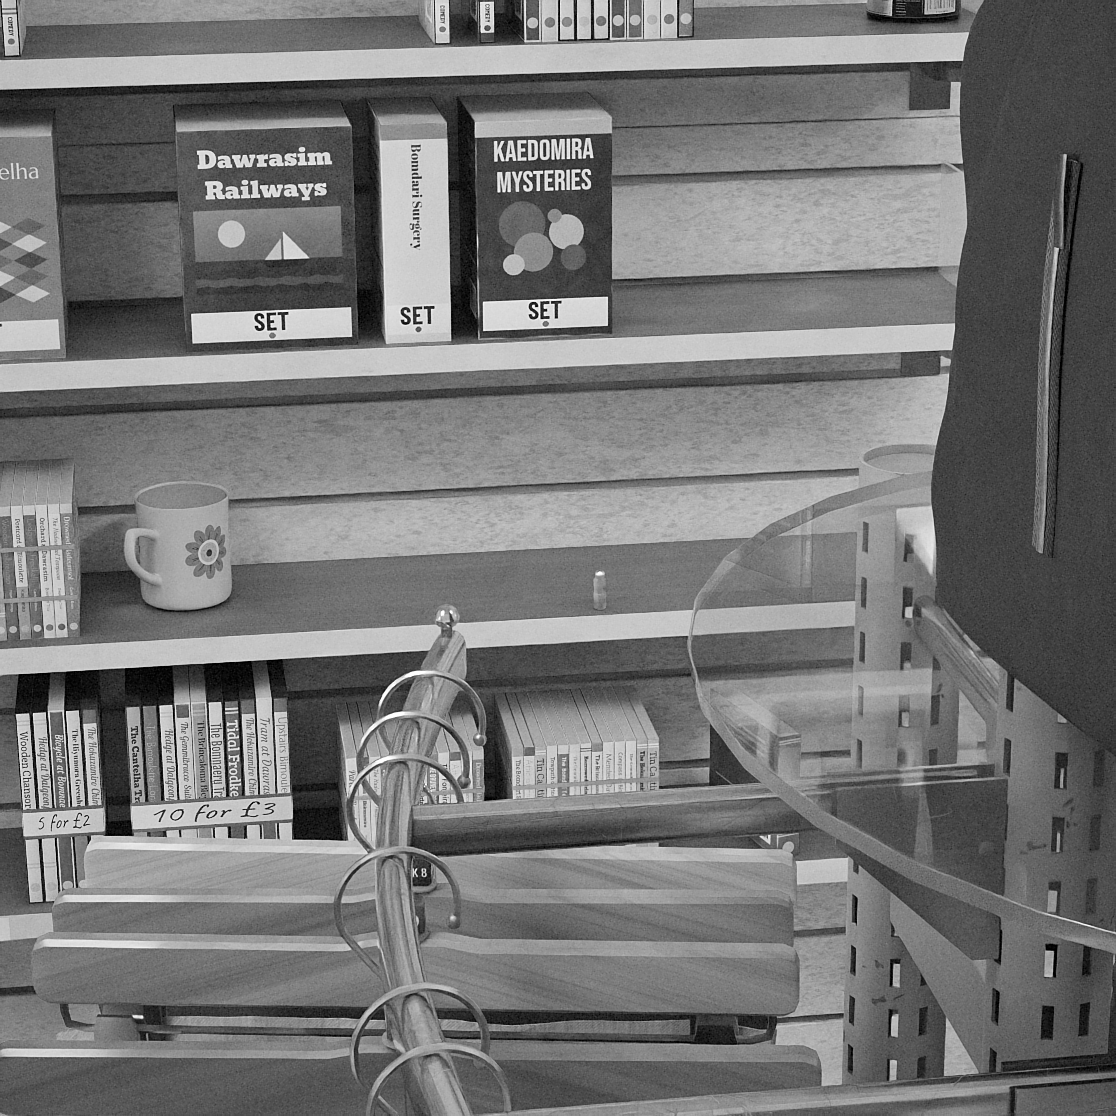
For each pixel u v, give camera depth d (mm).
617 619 2581
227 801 2605
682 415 2742
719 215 2684
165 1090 1168
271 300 2455
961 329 1067
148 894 1309
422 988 1021
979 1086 969
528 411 2718
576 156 2454
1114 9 948
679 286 2681
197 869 1361
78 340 2501
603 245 2483
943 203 2712
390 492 2736
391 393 2705
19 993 2837
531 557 2735
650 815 1205
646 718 2699
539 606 2601
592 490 2754
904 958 1505
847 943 1528
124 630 2548
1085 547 975
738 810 1210
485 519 2746
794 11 2586
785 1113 960
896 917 1481
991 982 1256
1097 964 1238
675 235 2684
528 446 2729
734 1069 1154
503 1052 1158
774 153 2672
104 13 2542
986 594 1063
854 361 2750
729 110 2653
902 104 2675
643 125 2646
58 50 2392
